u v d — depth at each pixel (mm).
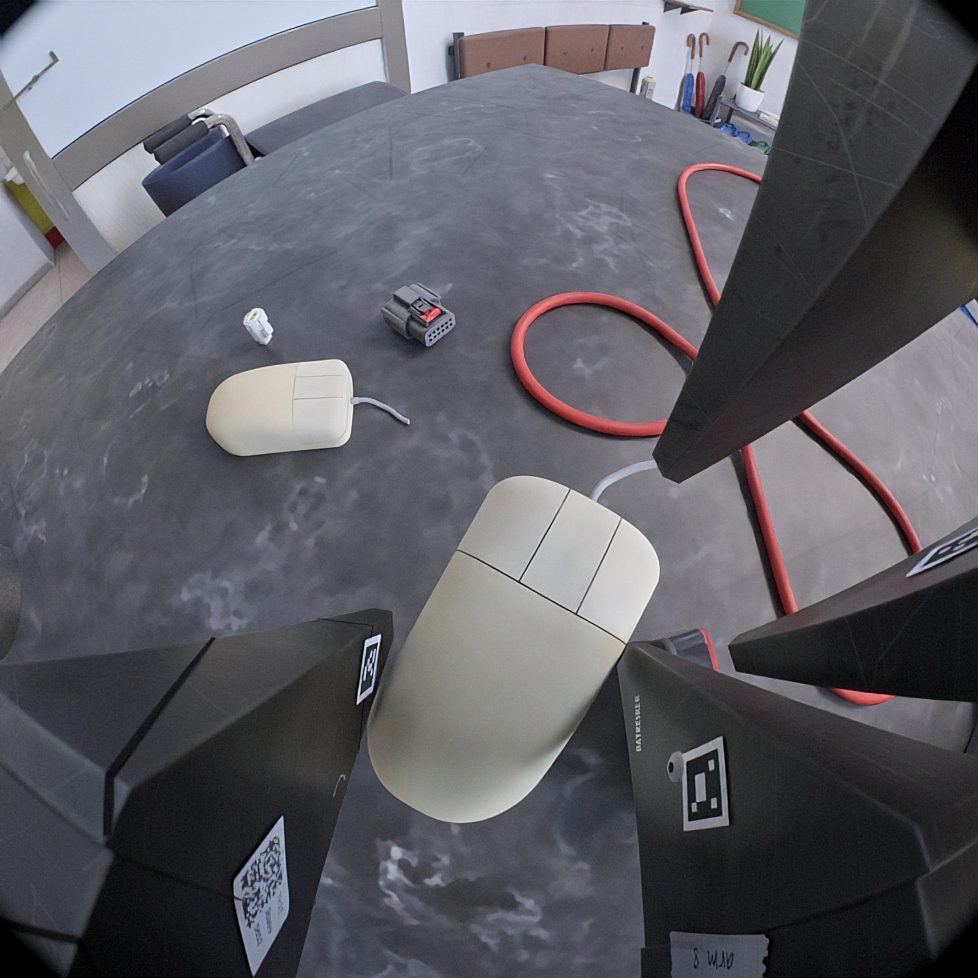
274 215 339
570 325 274
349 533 220
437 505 226
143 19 321
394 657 196
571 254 303
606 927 137
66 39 235
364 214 329
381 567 213
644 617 203
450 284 289
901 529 216
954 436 246
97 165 489
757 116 1469
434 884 150
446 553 216
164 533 219
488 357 263
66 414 257
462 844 160
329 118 686
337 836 159
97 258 633
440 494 228
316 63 669
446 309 279
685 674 75
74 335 294
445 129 403
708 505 225
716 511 224
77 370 275
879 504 223
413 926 139
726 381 56
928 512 220
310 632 71
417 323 252
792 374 53
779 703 55
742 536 218
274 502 227
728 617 201
